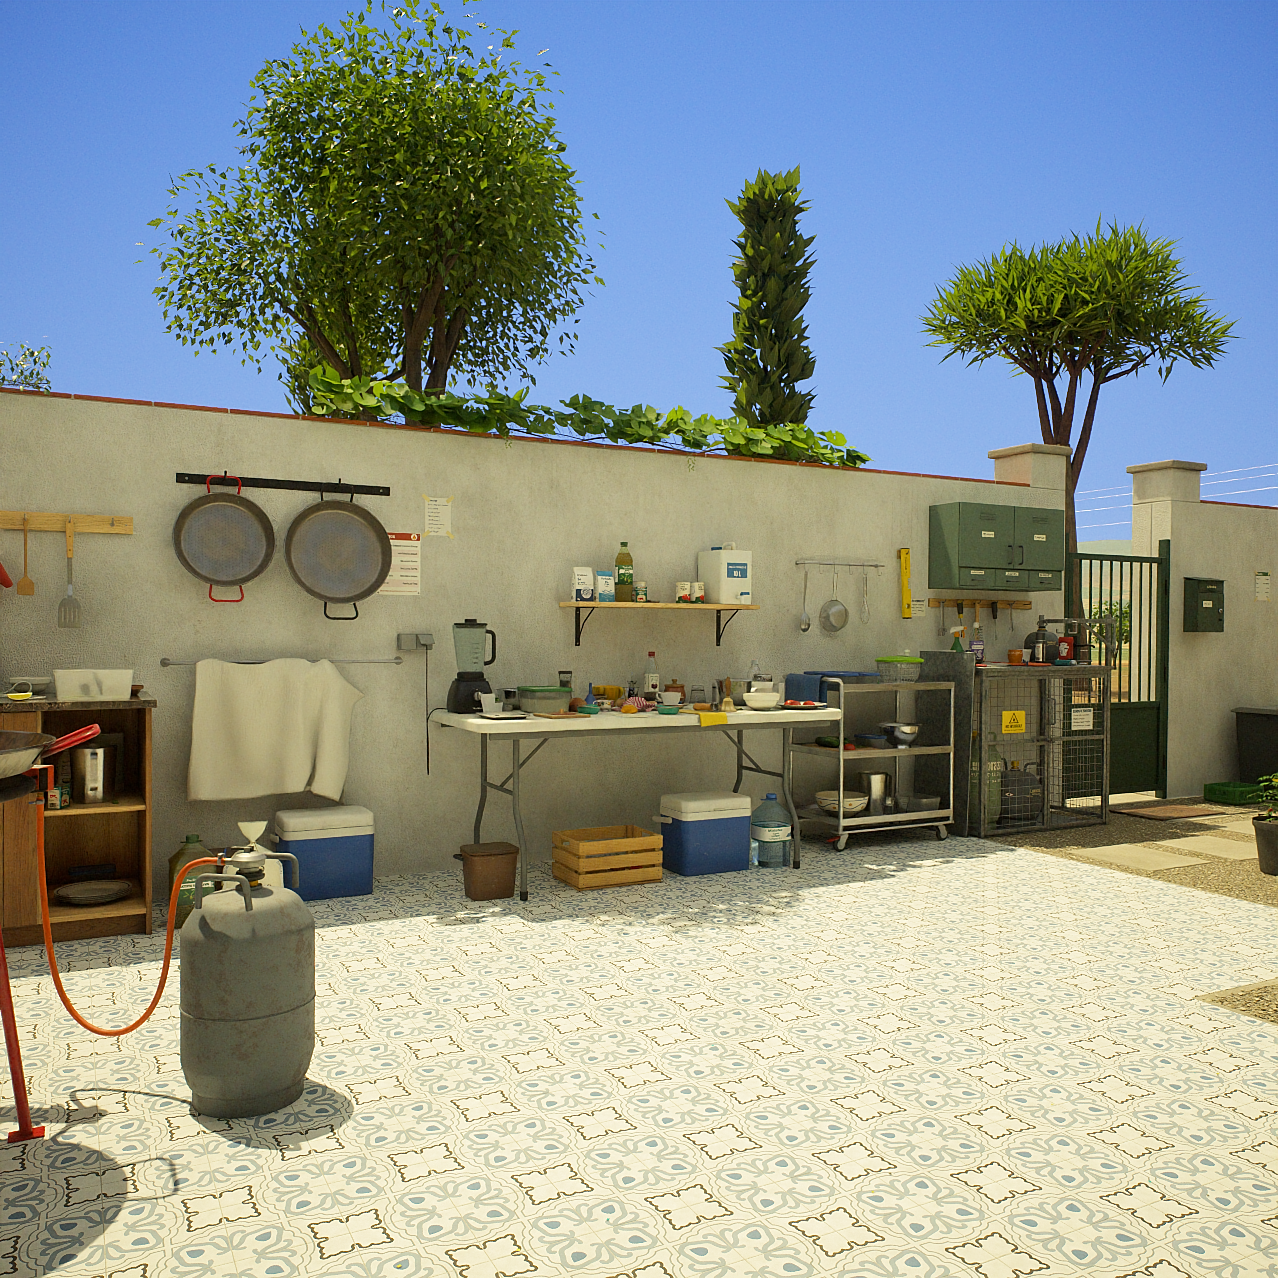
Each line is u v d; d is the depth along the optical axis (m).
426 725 4.981
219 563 4.513
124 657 4.400
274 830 4.680
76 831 4.320
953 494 6.426
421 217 5.055
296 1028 2.525
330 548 4.739
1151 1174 2.244
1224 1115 2.521
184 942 2.486
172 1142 2.355
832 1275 1.884
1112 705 7.100
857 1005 3.247
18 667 4.228
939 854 5.461
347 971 3.537
